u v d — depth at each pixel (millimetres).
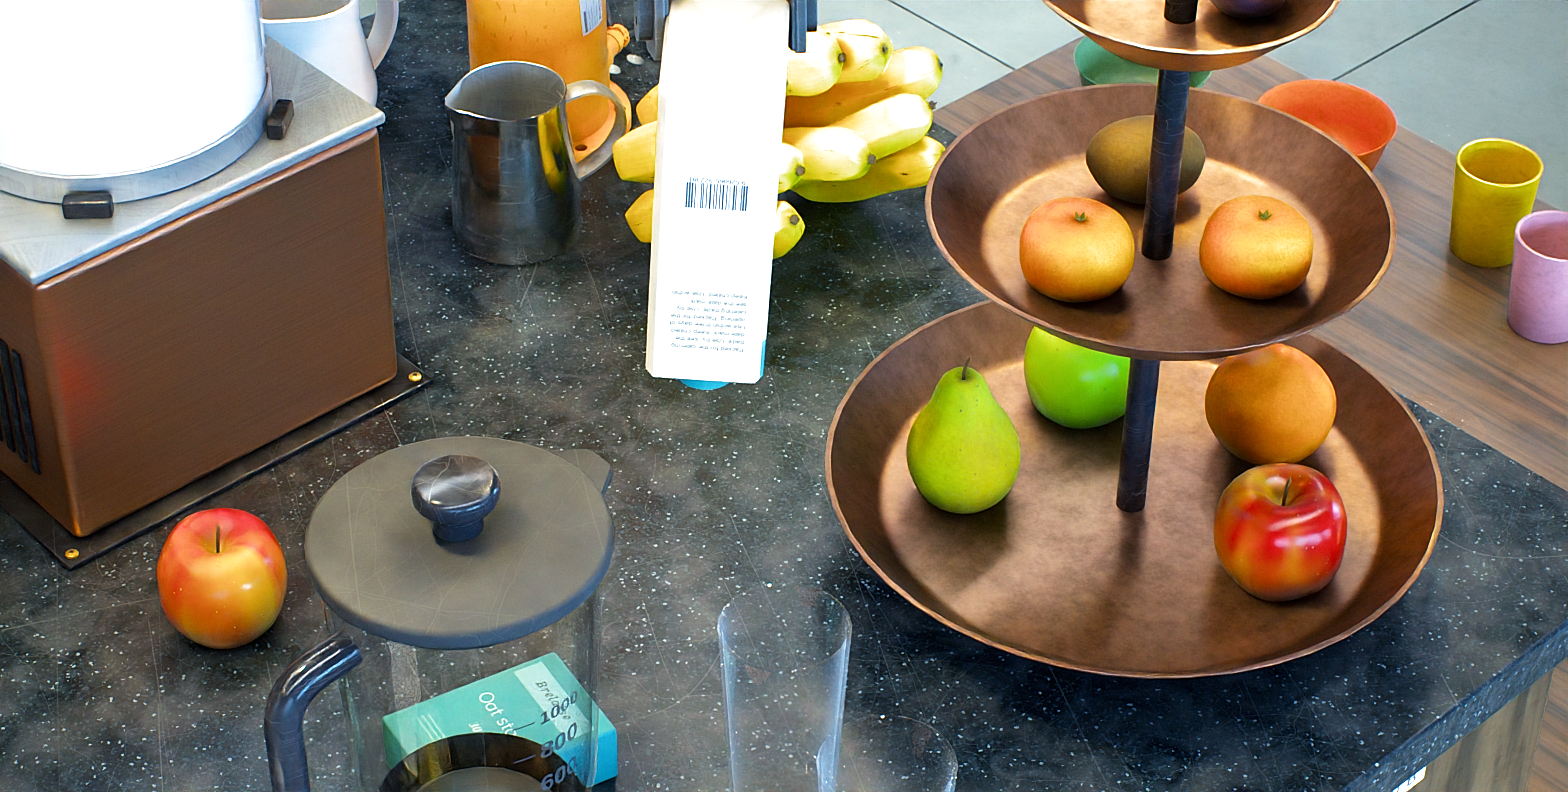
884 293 2047
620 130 2081
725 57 1513
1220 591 1753
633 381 1973
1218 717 1738
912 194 2136
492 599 1306
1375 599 1723
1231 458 1845
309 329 1888
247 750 1714
